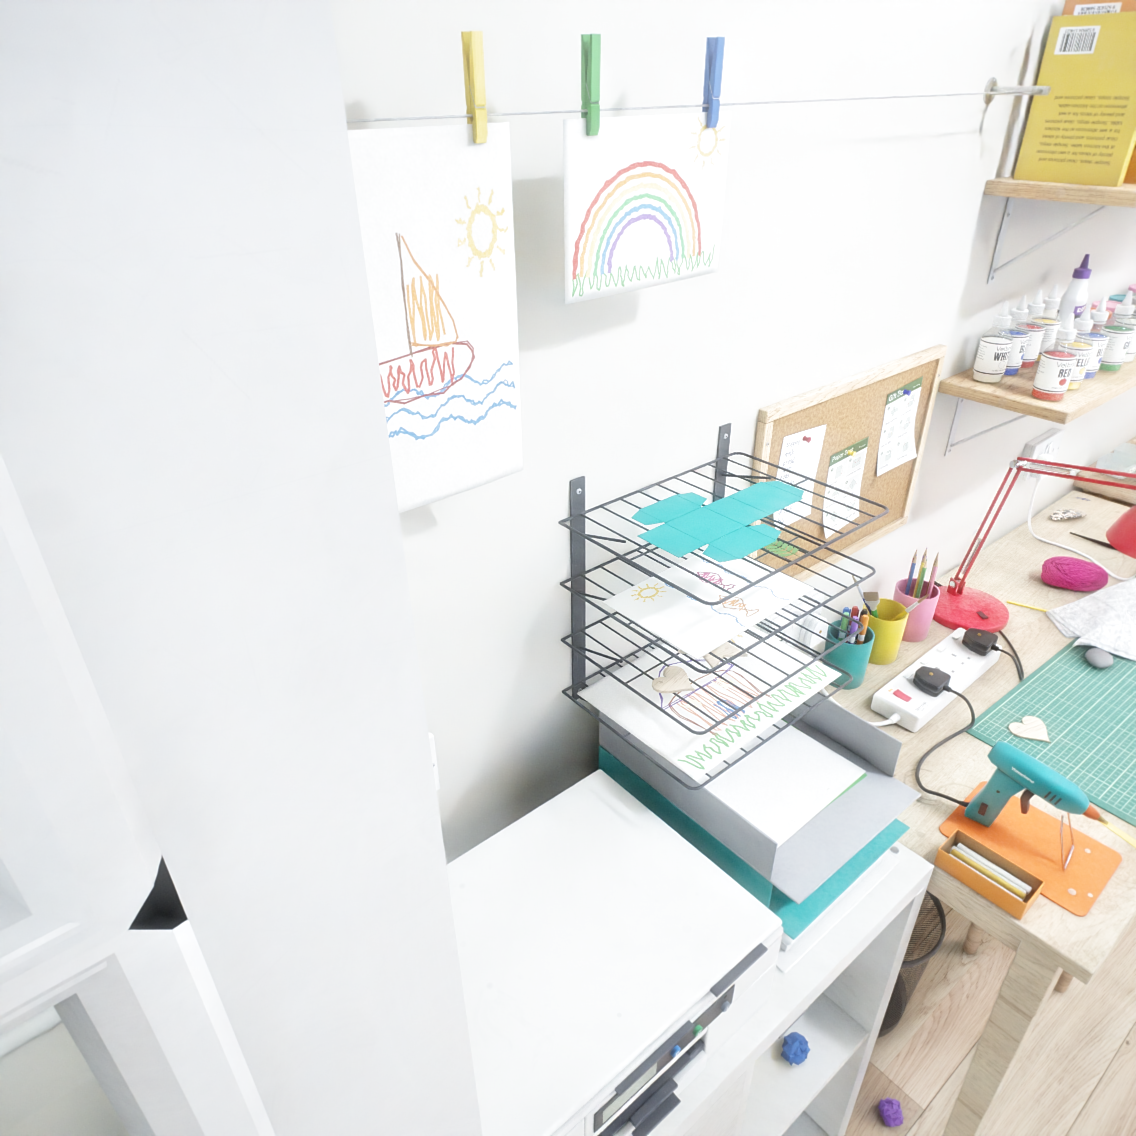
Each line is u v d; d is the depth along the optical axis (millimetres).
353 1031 261
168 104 132
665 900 895
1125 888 1099
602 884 914
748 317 1036
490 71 691
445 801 1031
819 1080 1230
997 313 1482
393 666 210
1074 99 1171
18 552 141
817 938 1020
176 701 175
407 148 596
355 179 581
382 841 234
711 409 1062
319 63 144
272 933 220
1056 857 1141
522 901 896
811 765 1094
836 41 942
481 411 732
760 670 1119
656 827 982
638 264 782
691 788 937
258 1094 243
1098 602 1594
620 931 863
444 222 637
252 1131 242
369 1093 280
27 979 173
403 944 259
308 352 163
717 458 1107
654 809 1083
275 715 193
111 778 168
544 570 979
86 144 127
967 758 1312
